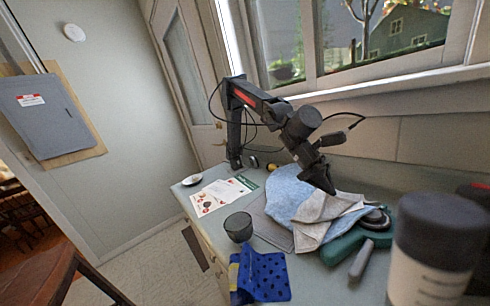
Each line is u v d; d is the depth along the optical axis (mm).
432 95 352
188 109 1647
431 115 374
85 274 950
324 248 333
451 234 138
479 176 344
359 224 359
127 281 1476
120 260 1732
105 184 1634
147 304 1249
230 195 659
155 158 1848
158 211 1970
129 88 1606
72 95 1385
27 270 751
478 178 345
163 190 1959
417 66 412
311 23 557
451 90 330
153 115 1763
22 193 2240
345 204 397
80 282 1588
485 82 297
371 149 496
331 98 485
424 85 335
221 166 995
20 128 1200
